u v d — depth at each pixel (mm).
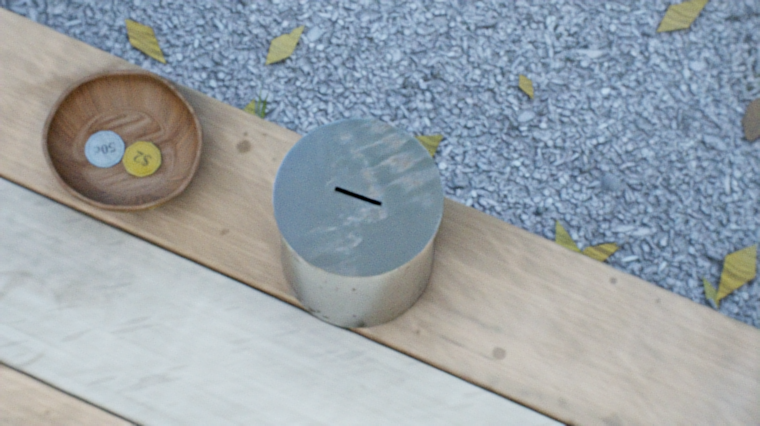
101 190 1358
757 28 2483
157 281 1347
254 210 1367
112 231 1360
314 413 1314
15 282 1346
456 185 2393
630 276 1353
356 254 1236
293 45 2462
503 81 2451
